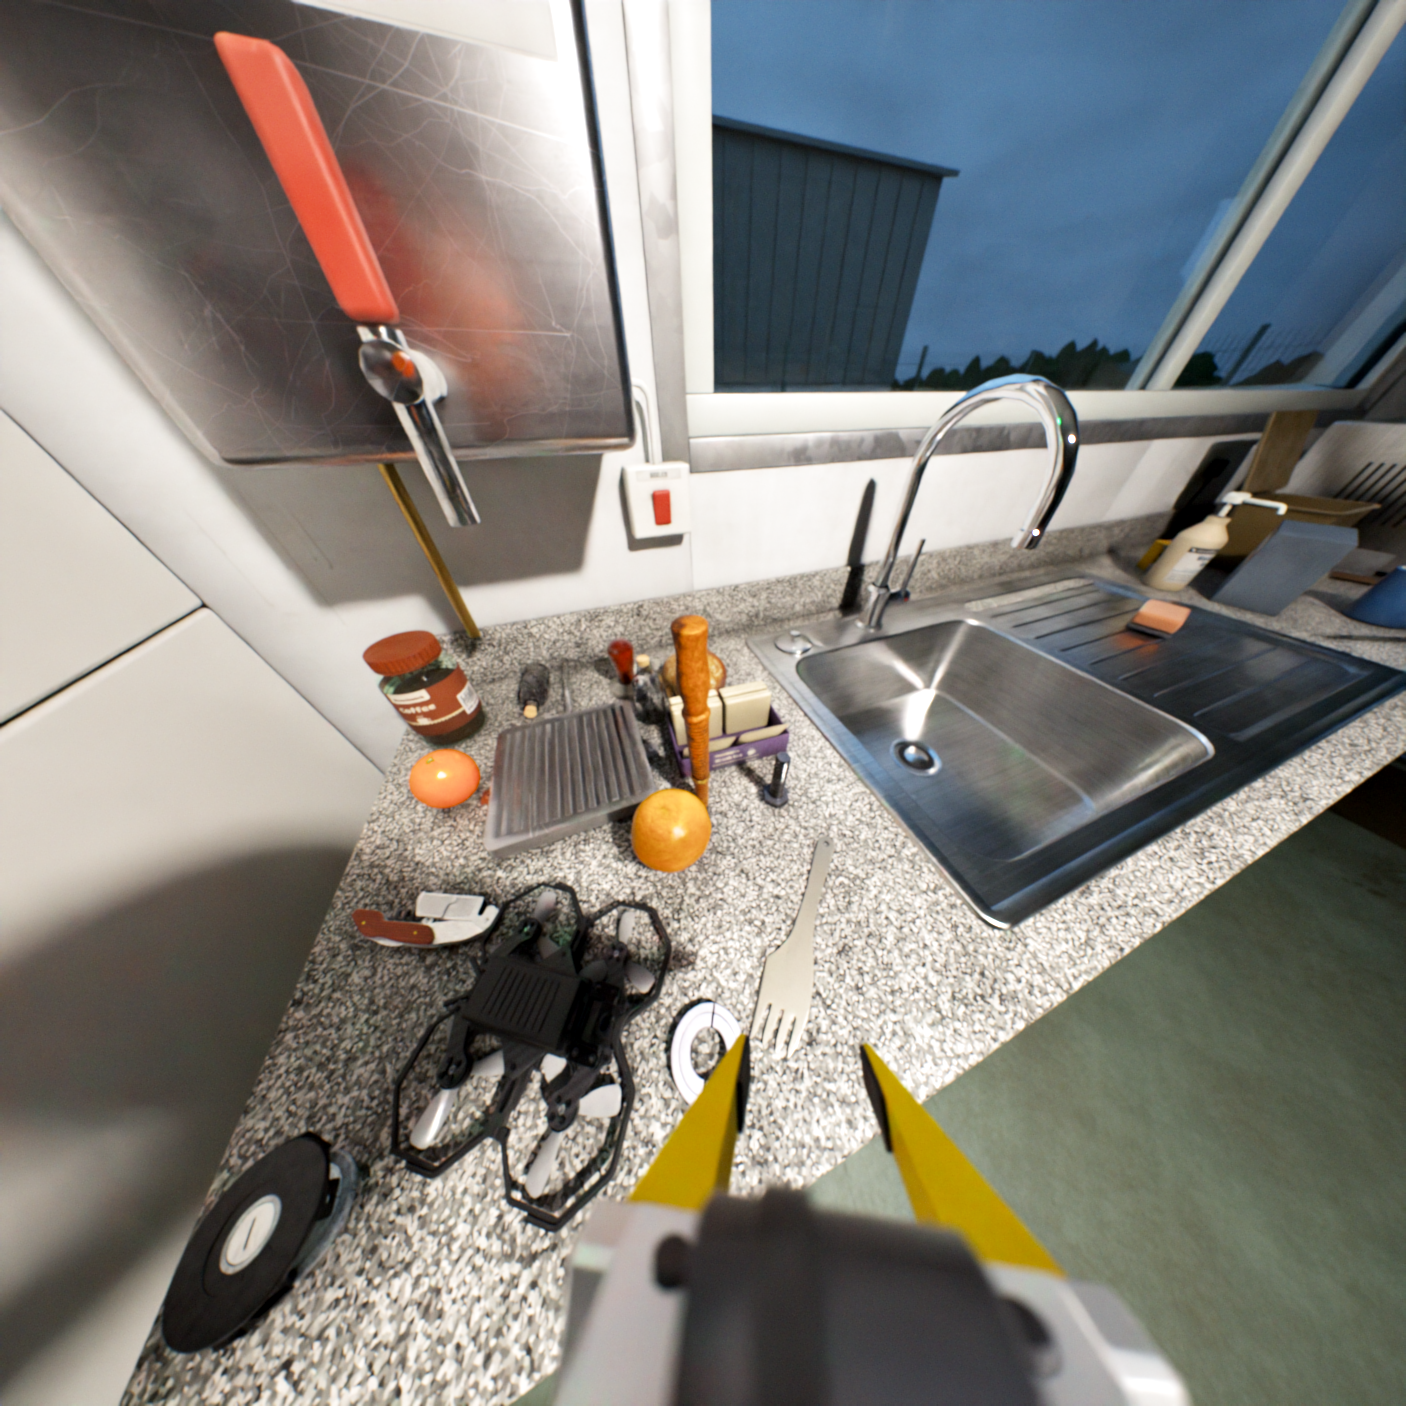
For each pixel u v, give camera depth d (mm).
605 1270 61
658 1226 56
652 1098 221
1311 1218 676
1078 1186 706
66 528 282
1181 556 749
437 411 233
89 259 164
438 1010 254
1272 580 676
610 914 300
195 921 299
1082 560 939
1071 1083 812
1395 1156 730
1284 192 576
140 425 309
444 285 204
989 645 673
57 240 159
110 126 149
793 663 581
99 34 139
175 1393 156
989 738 675
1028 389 363
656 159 320
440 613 484
